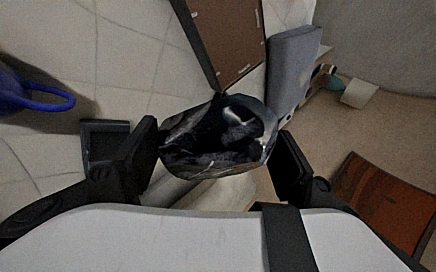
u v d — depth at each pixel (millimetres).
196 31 237
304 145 922
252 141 68
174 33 258
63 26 164
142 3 195
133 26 208
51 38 164
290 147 80
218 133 69
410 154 703
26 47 160
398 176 656
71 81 197
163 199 424
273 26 396
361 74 1085
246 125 72
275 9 358
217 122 69
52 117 206
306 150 898
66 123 223
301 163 70
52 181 261
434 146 705
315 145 901
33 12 152
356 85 818
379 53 919
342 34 1018
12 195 239
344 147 836
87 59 195
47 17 156
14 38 155
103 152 222
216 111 69
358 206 610
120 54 222
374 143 790
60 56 176
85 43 183
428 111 829
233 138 69
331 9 972
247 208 784
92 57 197
